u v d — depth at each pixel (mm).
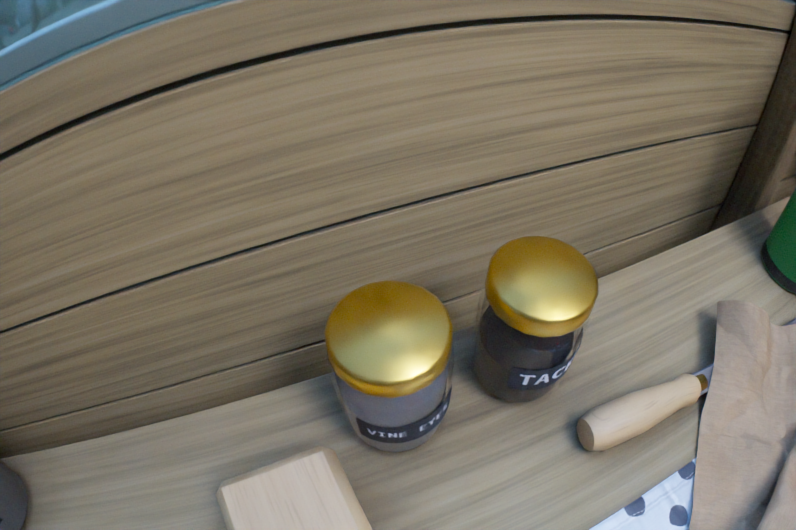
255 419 304
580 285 248
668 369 319
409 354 223
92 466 271
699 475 258
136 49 176
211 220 262
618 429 265
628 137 344
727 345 301
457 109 271
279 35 201
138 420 374
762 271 379
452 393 317
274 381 404
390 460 286
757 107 383
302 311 350
